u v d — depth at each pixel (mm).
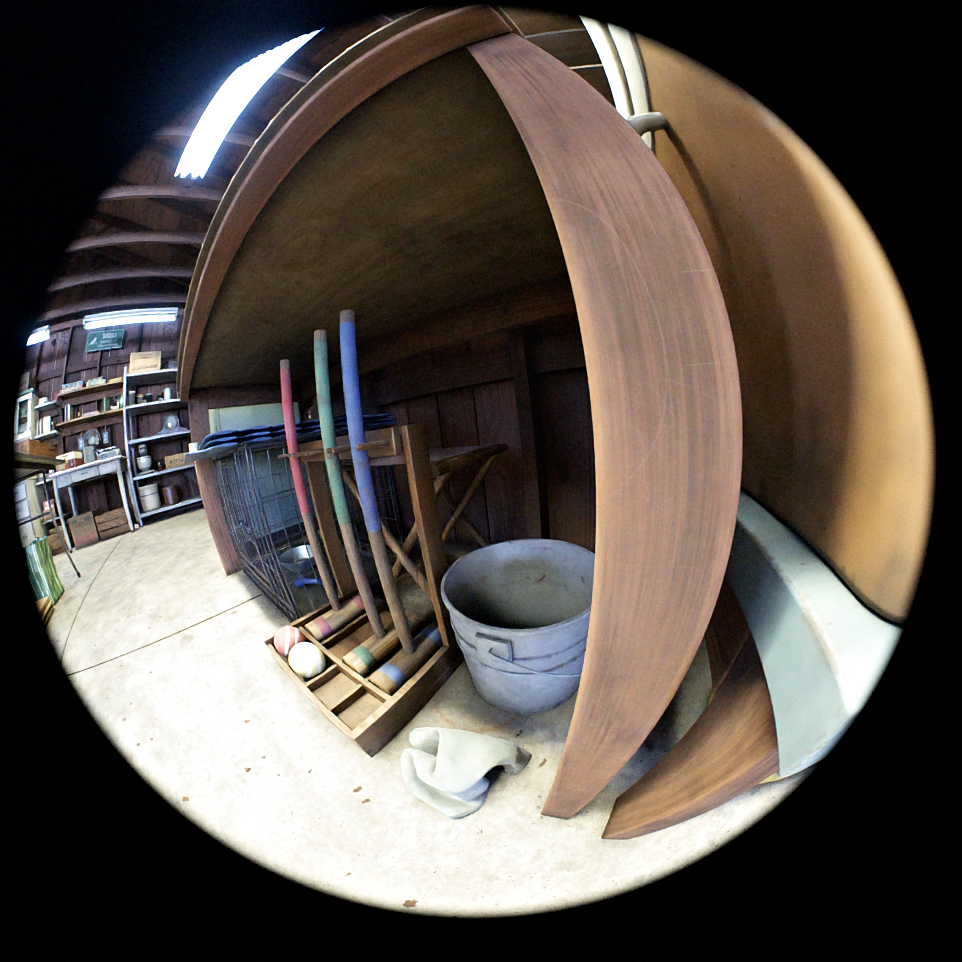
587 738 73
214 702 220
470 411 846
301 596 671
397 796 158
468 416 852
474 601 460
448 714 322
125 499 1084
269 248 247
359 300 512
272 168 99
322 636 454
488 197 255
